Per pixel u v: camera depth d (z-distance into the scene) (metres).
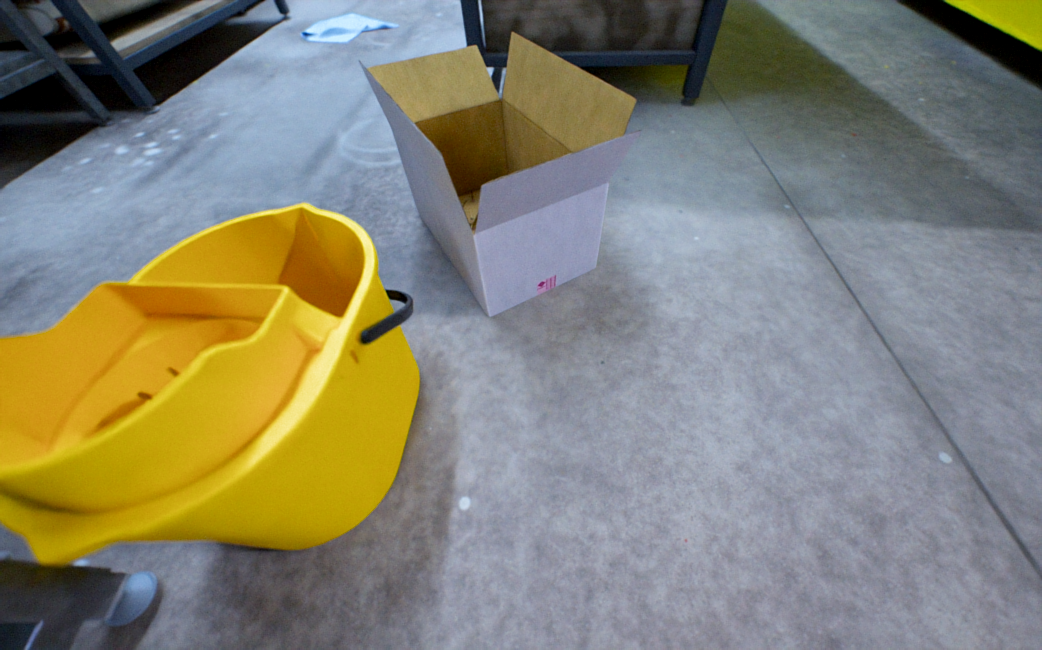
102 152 1.071
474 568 0.441
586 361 0.613
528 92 0.709
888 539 0.452
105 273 0.763
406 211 0.873
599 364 0.609
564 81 0.623
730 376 0.591
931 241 0.776
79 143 1.107
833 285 0.706
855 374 0.589
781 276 0.723
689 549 0.449
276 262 0.493
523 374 0.600
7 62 0.963
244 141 1.096
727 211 0.851
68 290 0.735
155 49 1.228
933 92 1.215
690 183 0.922
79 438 0.302
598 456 0.519
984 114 1.115
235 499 0.286
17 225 0.867
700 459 0.513
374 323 0.375
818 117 1.123
